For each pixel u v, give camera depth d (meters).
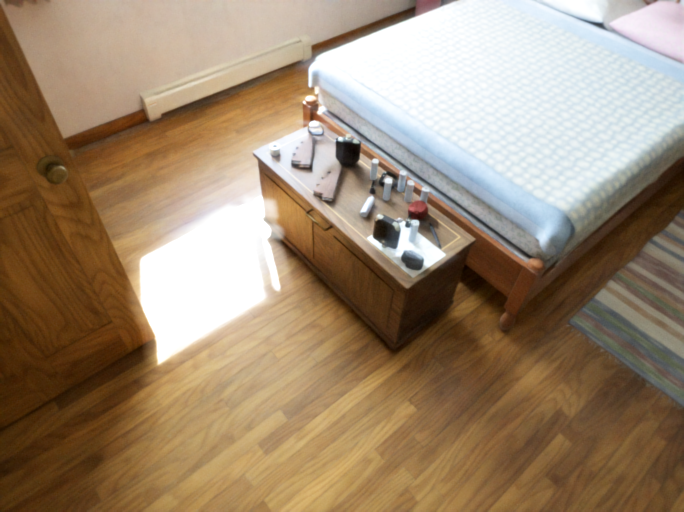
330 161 2.147
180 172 2.796
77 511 1.685
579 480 1.797
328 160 2.151
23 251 1.470
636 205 2.353
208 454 1.817
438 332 2.177
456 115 2.112
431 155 2.048
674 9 2.606
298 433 1.876
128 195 2.666
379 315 2.007
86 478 1.753
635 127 2.091
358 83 2.254
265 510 1.704
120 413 1.905
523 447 1.867
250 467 1.792
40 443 1.825
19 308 1.580
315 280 2.339
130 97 2.937
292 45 3.405
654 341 2.173
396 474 1.792
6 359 1.666
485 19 2.689
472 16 2.702
